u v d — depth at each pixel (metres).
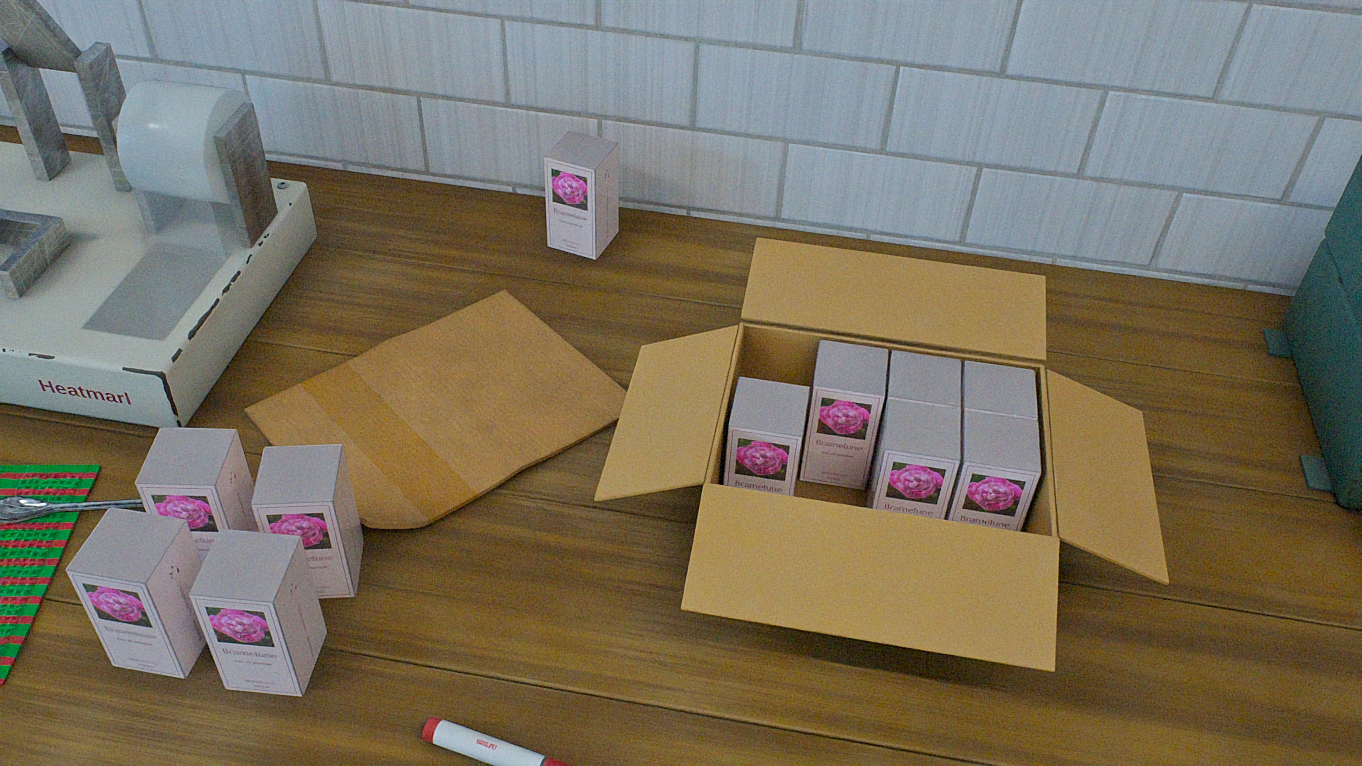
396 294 1.193
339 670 0.870
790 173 1.270
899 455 0.894
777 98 1.214
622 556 0.958
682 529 0.981
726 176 1.287
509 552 0.956
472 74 1.257
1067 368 1.149
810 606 0.808
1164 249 1.253
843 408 0.952
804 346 0.996
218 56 1.298
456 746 0.815
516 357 1.124
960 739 0.848
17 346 1.010
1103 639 0.916
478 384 1.093
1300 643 0.921
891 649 0.902
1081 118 1.172
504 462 1.016
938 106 1.189
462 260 1.238
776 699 0.866
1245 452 1.073
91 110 1.124
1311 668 0.904
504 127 1.294
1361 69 1.092
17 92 1.126
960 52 1.148
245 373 1.099
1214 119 1.148
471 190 1.334
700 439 0.897
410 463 1.018
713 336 0.992
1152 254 1.259
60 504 0.961
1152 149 1.180
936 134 1.210
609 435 1.058
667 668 0.882
